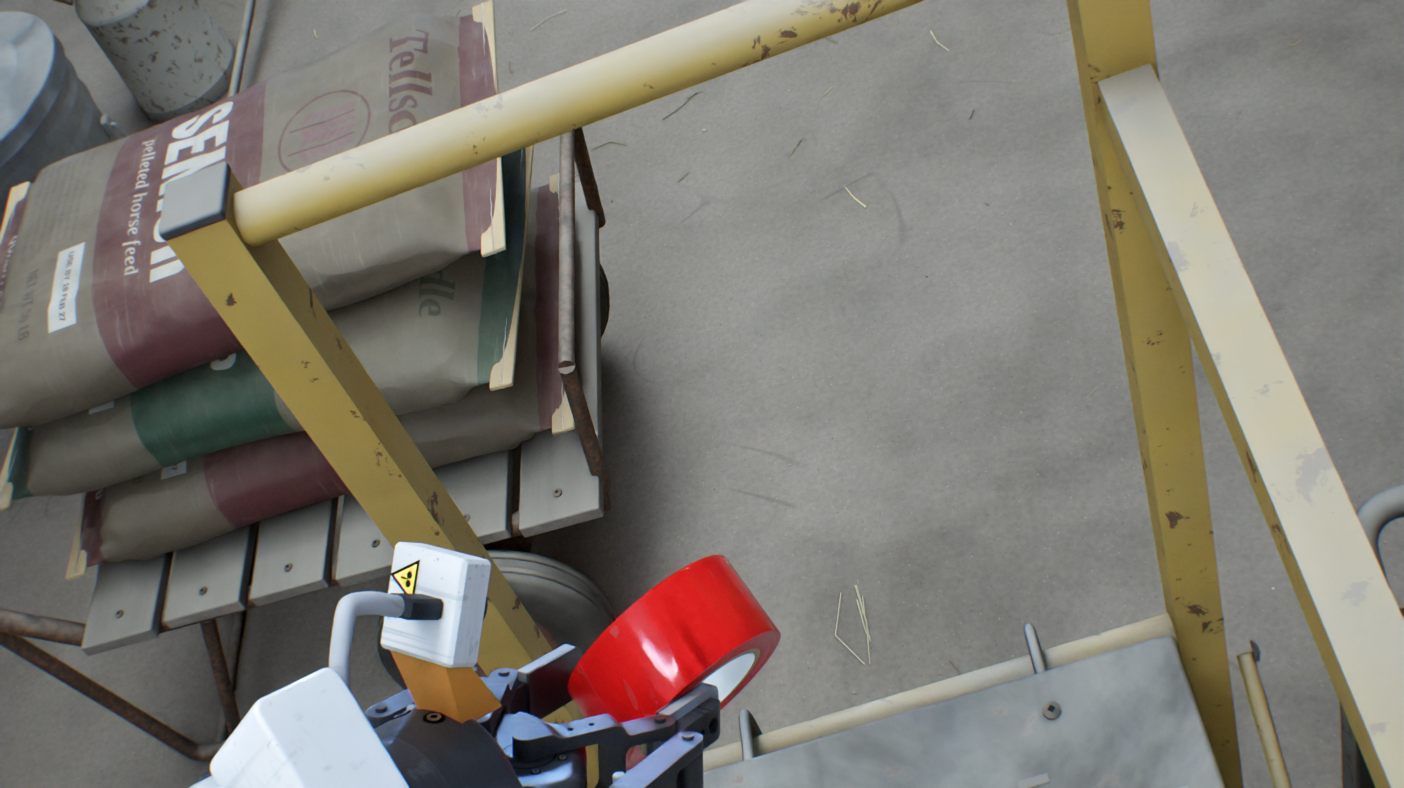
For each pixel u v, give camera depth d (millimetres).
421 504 849
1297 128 2489
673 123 2978
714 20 679
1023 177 2614
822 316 2577
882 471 2360
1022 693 1013
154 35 3372
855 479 2367
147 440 2015
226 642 2577
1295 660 1989
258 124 2024
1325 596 533
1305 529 549
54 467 2043
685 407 2557
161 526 2121
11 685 2675
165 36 3386
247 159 1987
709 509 2421
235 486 2103
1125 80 702
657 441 2534
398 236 1857
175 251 711
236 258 718
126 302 1912
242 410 1984
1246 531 2113
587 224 2340
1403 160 2387
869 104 2836
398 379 1929
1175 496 922
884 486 2343
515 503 2553
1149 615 2087
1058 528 2207
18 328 1945
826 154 2796
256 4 3709
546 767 609
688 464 2486
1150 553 2140
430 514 855
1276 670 1989
